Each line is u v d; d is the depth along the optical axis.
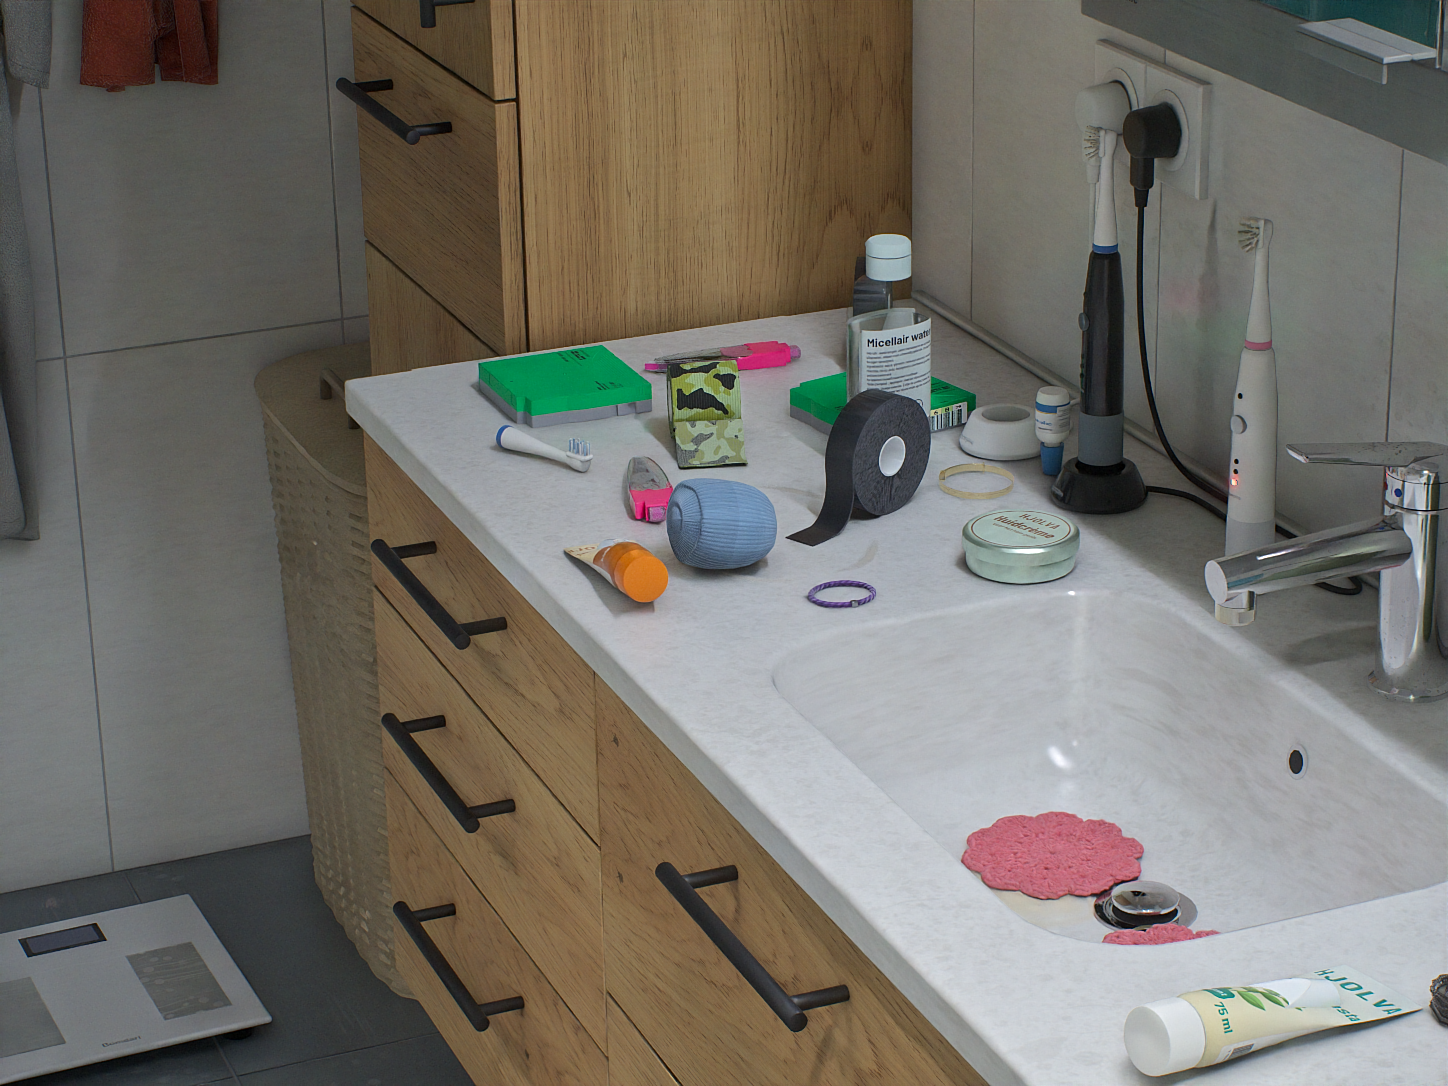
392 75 2.889
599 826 2.259
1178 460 2.411
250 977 3.534
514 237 2.683
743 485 2.249
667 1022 2.187
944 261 2.768
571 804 2.306
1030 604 2.215
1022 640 2.216
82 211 3.498
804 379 2.628
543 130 2.661
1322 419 2.257
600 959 2.300
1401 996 1.709
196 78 3.442
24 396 3.480
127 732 3.713
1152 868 2.098
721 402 2.477
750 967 1.902
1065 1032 1.686
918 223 2.804
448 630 2.365
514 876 2.463
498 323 2.720
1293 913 2.025
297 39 3.525
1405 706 2.040
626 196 2.707
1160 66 2.373
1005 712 2.215
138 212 3.521
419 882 2.720
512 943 2.495
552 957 2.405
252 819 3.807
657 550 2.300
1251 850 2.083
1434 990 1.688
